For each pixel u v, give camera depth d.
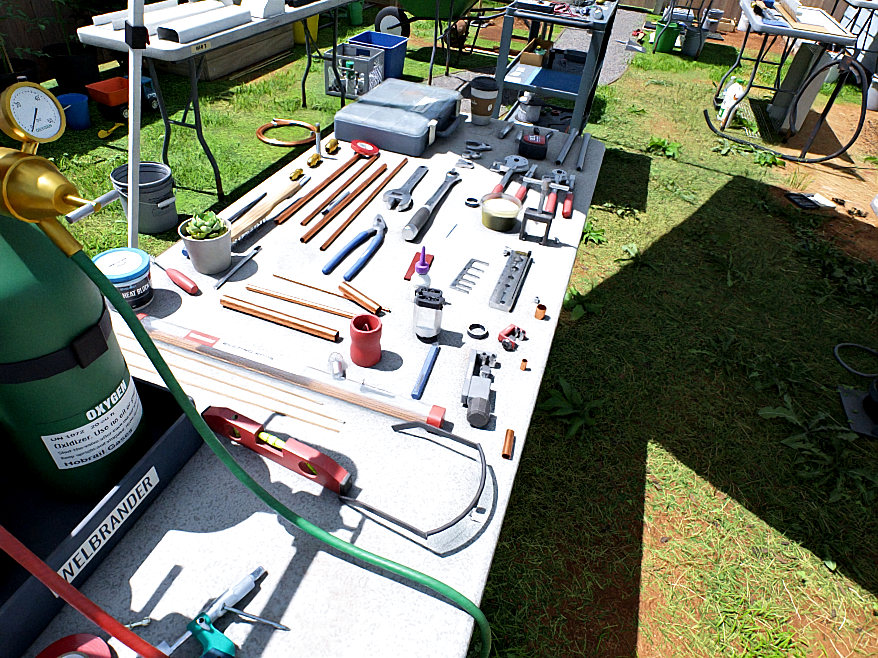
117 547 0.633
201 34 2.248
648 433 1.826
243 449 0.749
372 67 3.929
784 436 1.867
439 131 1.593
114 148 3.087
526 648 1.288
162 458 0.668
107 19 2.274
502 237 1.240
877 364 2.156
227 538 0.652
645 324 2.269
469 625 0.603
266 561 0.636
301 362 0.885
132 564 0.620
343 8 6.237
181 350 0.882
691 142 3.965
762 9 3.825
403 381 0.873
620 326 2.251
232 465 0.599
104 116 3.410
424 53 5.157
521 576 1.419
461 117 1.802
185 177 2.878
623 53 5.857
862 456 1.831
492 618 1.333
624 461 1.730
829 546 1.563
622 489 1.648
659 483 1.676
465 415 0.830
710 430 1.844
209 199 2.747
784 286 2.530
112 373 0.604
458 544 0.672
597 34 2.554
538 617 1.344
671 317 2.330
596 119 4.127
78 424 0.589
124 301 0.498
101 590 0.596
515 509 1.562
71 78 3.442
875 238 3.057
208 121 3.493
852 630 1.386
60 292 0.513
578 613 1.360
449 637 0.590
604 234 2.818
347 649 0.573
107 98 3.238
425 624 0.598
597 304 2.353
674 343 2.194
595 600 1.388
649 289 2.477
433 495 0.721
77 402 0.575
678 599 1.408
